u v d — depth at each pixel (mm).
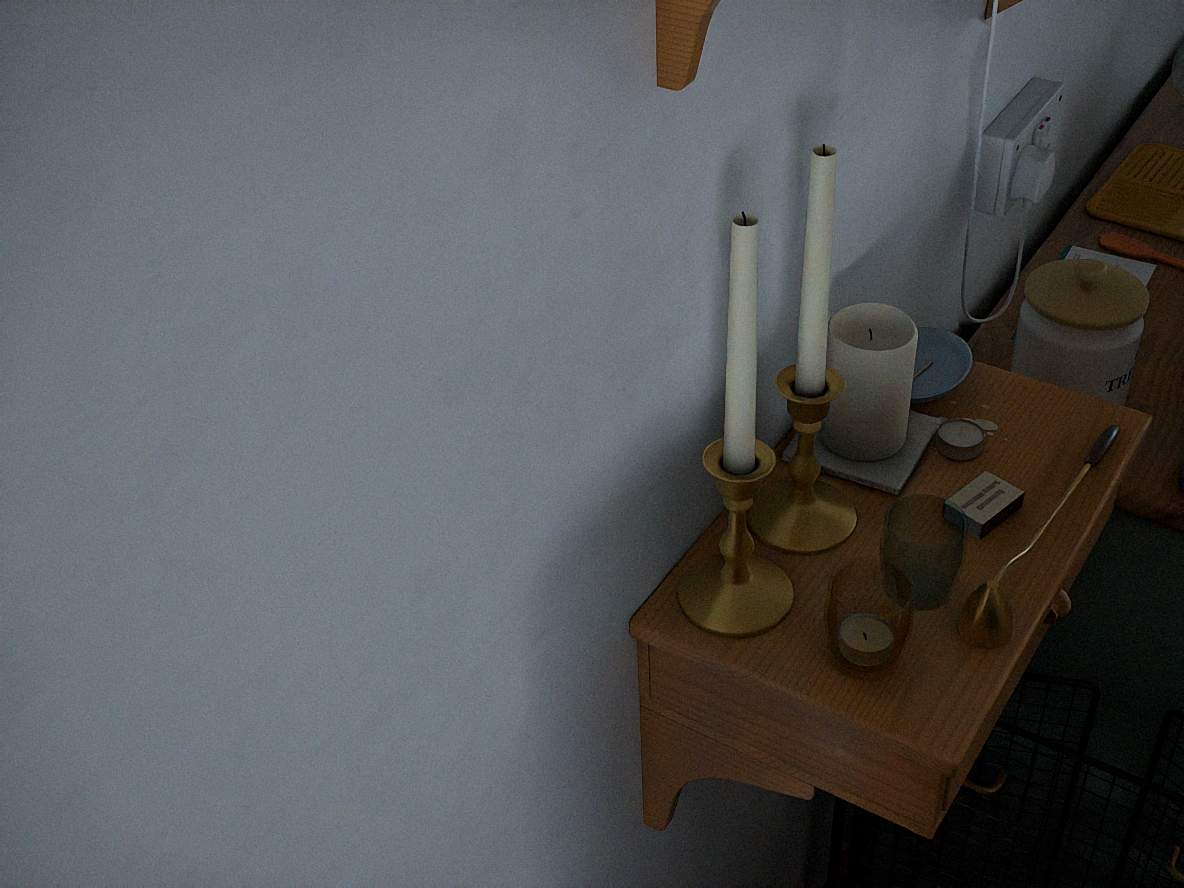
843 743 1011
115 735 620
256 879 748
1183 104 1911
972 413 1219
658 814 1197
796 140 1033
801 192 1072
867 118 1137
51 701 581
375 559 747
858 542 1103
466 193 712
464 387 766
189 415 596
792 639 1029
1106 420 1204
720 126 924
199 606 640
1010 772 1651
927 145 1282
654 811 1198
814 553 1094
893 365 1103
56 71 488
